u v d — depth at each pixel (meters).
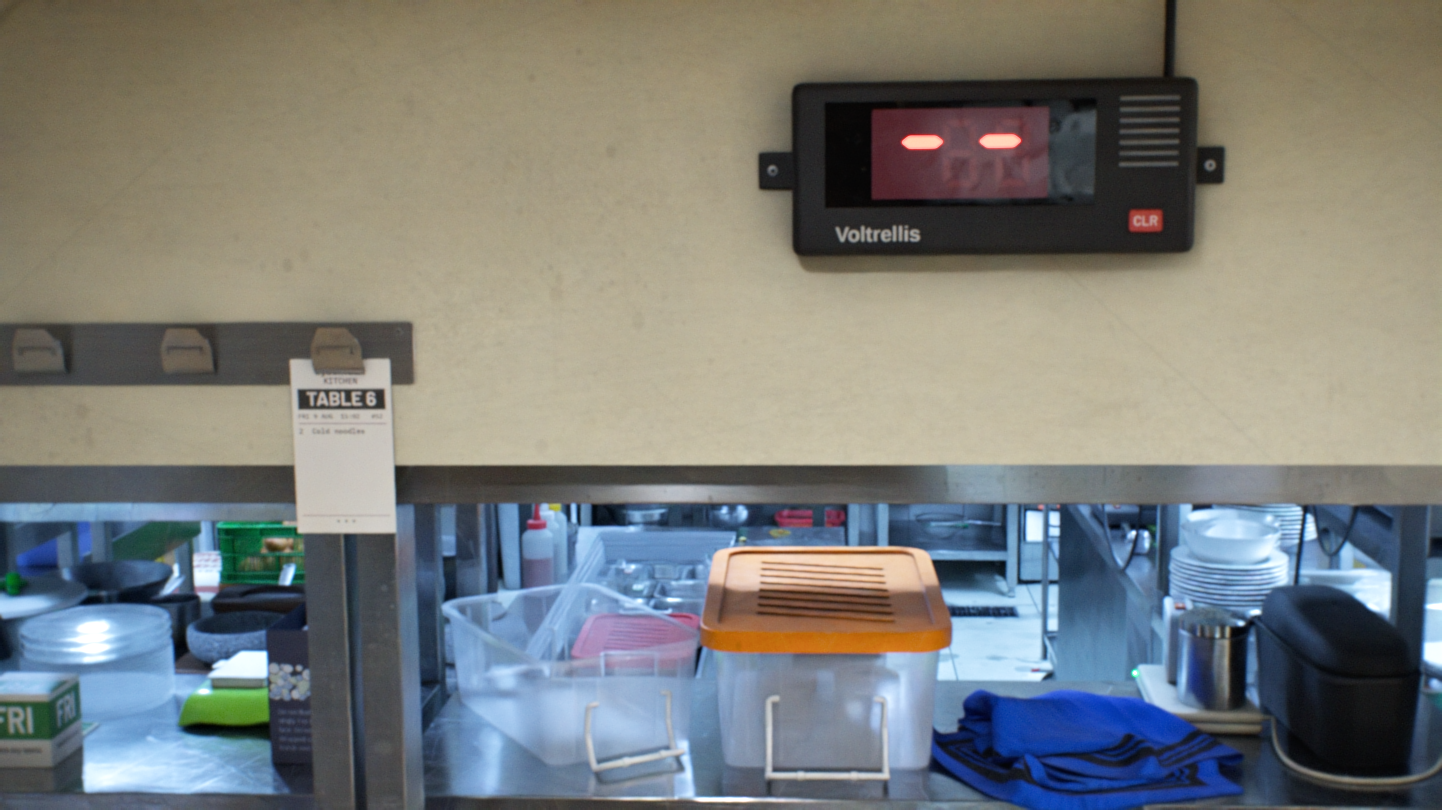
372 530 1.387
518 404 1.367
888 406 1.349
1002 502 1.394
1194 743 1.680
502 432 1.371
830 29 1.311
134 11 1.341
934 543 7.396
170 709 1.864
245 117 1.348
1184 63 1.298
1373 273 1.311
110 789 1.625
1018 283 1.329
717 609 1.695
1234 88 1.298
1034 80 1.275
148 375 1.380
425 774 1.653
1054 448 1.345
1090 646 4.654
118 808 1.619
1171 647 1.823
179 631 3.515
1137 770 1.599
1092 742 1.624
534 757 1.696
